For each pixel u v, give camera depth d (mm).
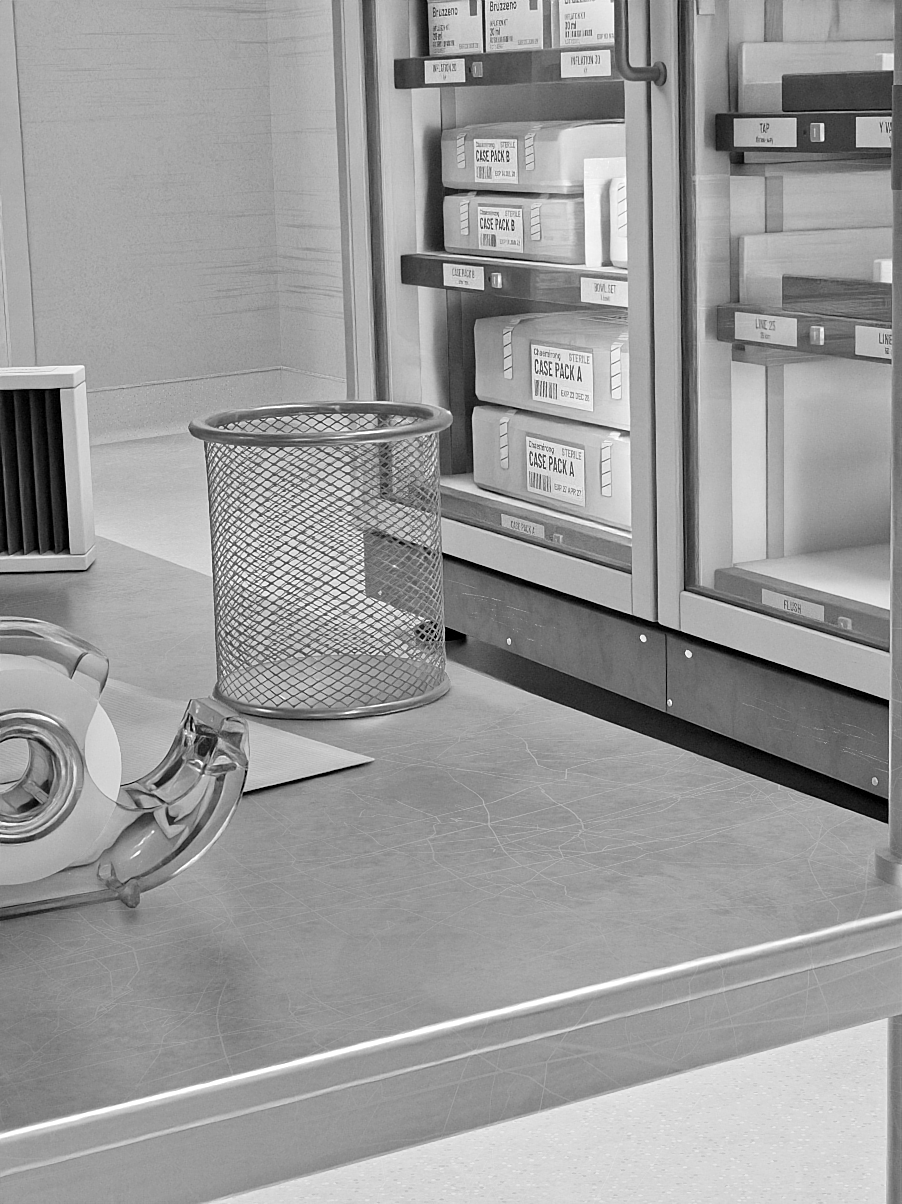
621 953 573
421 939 587
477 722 789
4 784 721
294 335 4810
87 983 565
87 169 4515
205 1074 509
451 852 654
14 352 4447
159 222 4640
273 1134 515
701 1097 1529
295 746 761
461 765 739
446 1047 533
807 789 2192
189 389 4735
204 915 610
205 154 4691
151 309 4654
